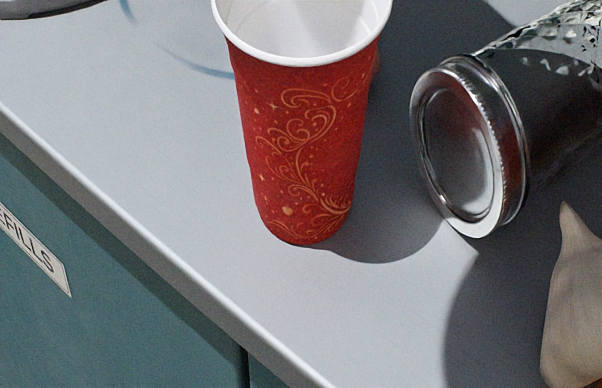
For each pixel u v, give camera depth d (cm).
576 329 36.0
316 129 39.4
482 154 41.7
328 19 43.2
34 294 67.5
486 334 41.9
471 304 42.9
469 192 43.6
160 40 54.1
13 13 55.3
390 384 40.4
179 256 44.7
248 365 49.5
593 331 35.6
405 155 48.5
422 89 43.9
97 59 53.2
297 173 41.2
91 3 56.4
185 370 53.7
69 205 53.7
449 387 40.3
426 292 43.3
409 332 42.0
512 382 40.4
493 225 42.2
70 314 63.6
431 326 42.2
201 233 45.5
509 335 41.8
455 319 42.4
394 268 44.2
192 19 55.2
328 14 43.1
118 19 55.4
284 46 44.2
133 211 46.4
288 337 41.9
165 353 54.6
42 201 56.6
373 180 47.5
